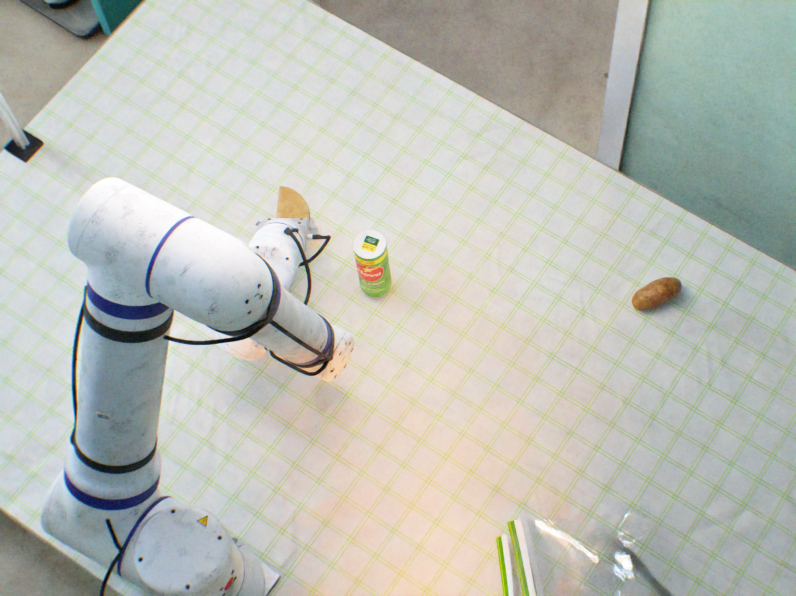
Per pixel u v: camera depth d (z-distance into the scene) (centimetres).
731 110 298.0
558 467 258.7
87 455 216.8
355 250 259.5
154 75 298.6
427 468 258.7
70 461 221.8
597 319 272.4
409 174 287.3
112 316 197.7
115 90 296.9
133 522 224.5
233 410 263.9
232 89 296.9
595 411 263.7
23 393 265.6
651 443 260.8
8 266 277.9
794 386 265.9
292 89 296.9
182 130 292.3
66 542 229.6
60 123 293.1
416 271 277.2
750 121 296.9
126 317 197.6
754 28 271.4
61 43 398.2
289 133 291.9
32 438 261.5
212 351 269.4
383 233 281.1
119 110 294.6
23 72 393.7
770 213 321.0
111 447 214.2
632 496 256.1
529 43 397.9
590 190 285.5
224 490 256.8
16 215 283.1
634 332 271.1
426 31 399.8
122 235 189.9
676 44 291.3
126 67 299.6
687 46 289.5
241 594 237.9
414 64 299.8
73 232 192.2
